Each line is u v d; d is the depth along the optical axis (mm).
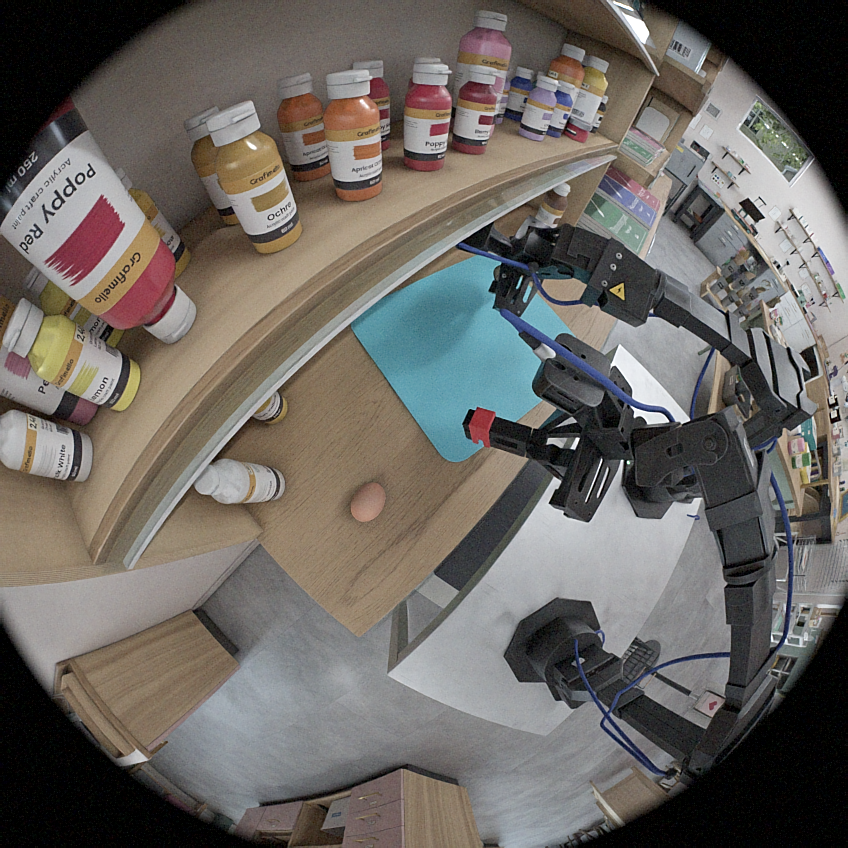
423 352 445
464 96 137
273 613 989
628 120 240
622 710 136
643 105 399
